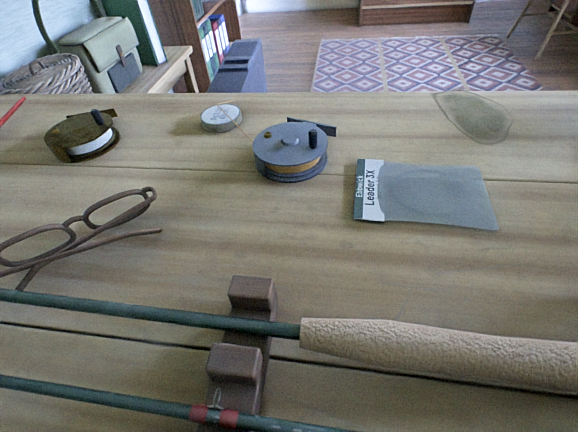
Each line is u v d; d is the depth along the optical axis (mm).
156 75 1598
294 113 421
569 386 167
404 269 245
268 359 205
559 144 334
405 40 2847
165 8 1966
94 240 292
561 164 313
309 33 3186
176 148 386
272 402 190
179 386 200
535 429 171
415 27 3067
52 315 242
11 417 195
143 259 272
